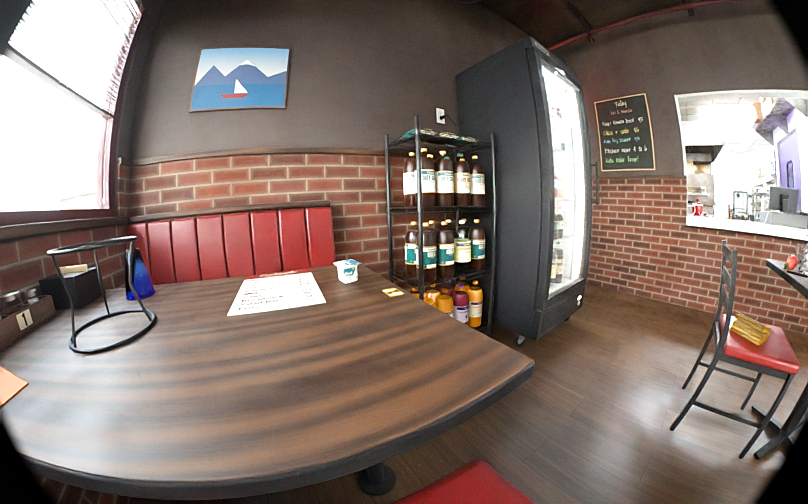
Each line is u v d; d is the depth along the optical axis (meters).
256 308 0.451
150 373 0.195
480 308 1.524
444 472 0.648
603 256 2.276
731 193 1.000
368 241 1.495
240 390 0.216
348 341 0.351
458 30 1.666
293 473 0.131
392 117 1.489
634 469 0.405
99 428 0.079
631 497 0.306
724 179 4.398
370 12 1.294
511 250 1.438
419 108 1.575
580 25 1.490
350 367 0.286
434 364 0.290
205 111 0.953
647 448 0.459
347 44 1.269
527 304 1.348
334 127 1.323
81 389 0.104
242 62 0.986
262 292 0.550
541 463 0.603
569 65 2.210
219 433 0.149
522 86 1.182
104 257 0.567
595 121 2.135
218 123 1.003
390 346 0.337
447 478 0.323
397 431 0.184
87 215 0.479
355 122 1.378
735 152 3.093
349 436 0.176
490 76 1.370
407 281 1.661
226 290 0.556
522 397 0.999
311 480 0.138
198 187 0.991
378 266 1.545
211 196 1.033
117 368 0.174
